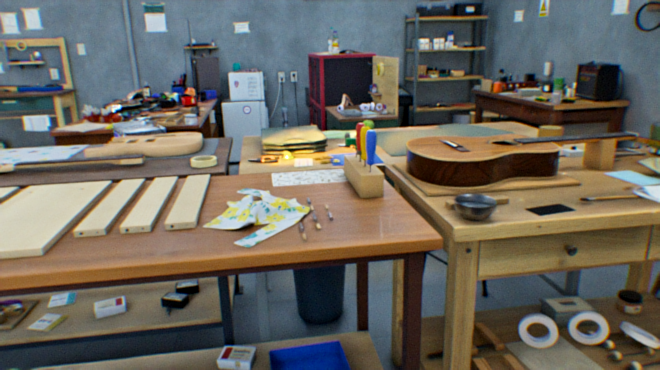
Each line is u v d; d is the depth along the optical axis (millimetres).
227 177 1665
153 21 5302
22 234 1151
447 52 5909
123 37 5302
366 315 1866
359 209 1308
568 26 4271
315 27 5585
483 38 5859
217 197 1448
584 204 1295
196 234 1167
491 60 5700
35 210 1322
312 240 1111
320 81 4108
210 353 1765
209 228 1203
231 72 5315
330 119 3940
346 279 2674
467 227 1163
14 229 1185
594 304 1955
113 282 1063
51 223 1219
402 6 5667
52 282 992
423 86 5986
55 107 4976
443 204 1329
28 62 5144
